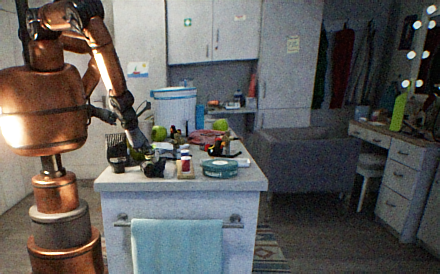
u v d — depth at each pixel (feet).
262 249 8.046
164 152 5.300
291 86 10.370
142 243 3.975
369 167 9.041
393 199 7.976
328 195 11.061
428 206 7.139
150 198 4.036
